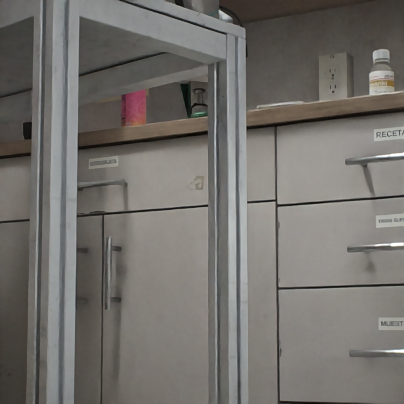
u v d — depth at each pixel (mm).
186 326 1955
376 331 1765
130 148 2068
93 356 2055
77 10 1247
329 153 1847
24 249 2176
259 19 2557
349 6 2452
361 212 1803
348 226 1813
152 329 1993
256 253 1898
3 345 2175
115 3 1297
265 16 2533
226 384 1388
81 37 1468
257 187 1913
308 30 2499
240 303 1417
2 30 1308
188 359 1945
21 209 2192
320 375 1807
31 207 1213
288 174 1883
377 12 2414
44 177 1201
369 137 1812
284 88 2514
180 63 1511
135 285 2024
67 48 1234
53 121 1203
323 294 1822
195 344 1941
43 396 1164
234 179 1431
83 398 2056
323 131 1858
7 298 2184
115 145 2088
